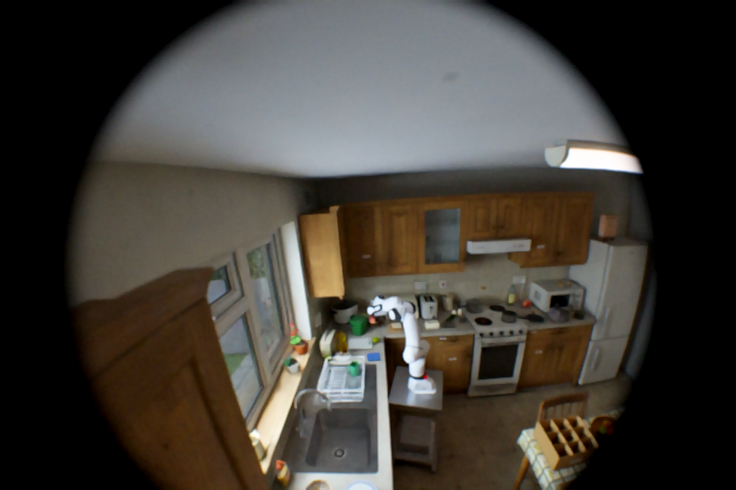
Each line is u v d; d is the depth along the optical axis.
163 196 0.714
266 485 0.576
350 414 1.744
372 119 0.516
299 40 0.212
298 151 0.826
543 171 2.629
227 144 0.602
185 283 0.353
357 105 0.420
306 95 0.354
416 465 2.149
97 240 0.500
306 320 2.239
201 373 0.405
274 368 1.835
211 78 0.258
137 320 0.274
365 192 2.804
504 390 2.761
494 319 2.698
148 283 0.357
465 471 2.036
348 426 1.770
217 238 0.994
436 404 1.885
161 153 0.575
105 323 0.229
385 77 0.313
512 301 2.954
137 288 0.337
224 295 1.313
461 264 2.664
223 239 1.036
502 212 2.485
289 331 2.196
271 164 1.074
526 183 2.680
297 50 0.229
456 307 3.053
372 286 3.118
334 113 0.455
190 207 0.838
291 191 1.962
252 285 1.590
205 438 0.394
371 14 0.181
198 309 0.412
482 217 2.513
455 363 2.703
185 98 0.297
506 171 2.658
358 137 0.688
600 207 2.693
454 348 2.648
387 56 0.257
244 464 0.496
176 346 0.355
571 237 2.515
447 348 2.652
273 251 1.950
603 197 2.656
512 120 0.550
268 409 1.542
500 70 0.290
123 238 0.575
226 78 0.266
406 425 2.301
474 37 0.215
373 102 0.410
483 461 2.099
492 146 0.966
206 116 0.381
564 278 2.973
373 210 2.546
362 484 1.209
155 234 0.683
